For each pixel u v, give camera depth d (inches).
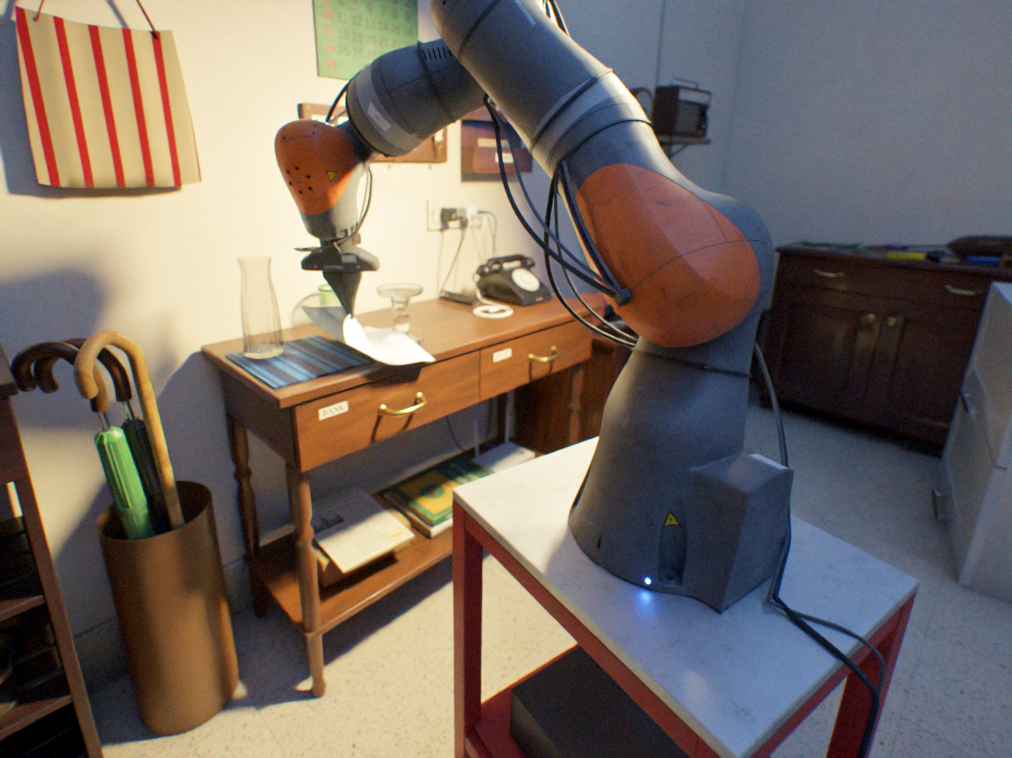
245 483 51.91
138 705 44.88
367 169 39.09
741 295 21.39
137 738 44.52
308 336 50.44
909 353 87.21
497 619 56.56
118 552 39.61
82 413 43.70
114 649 48.88
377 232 59.44
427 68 30.31
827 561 26.98
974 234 90.41
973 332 81.31
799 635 22.68
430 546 56.20
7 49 36.28
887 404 90.90
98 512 46.04
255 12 46.32
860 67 96.85
